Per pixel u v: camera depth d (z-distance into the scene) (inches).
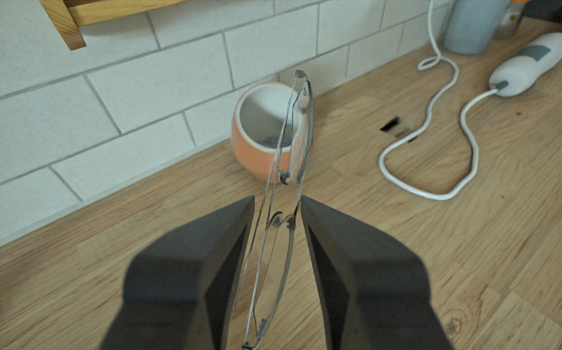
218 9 11.77
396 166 13.57
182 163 14.56
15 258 11.16
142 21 10.35
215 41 12.47
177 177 13.86
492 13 22.28
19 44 8.71
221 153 14.95
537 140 14.32
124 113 11.84
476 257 10.15
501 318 8.72
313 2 14.46
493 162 13.40
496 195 12.03
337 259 3.28
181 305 2.69
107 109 11.34
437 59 20.50
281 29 14.21
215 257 3.19
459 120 15.83
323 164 13.94
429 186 12.58
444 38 23.86
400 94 18.07
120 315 2.59
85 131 11.30
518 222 11.06
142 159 13.59
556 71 19.02
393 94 18.11
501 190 12.21
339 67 18.63
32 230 12.06
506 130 15.00
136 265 2.75
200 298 2.76
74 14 7.05
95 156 12.12
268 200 12.53
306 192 12.73
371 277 2.71
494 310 8.89
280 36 14.41
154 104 12.40
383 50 20.57
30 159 10.68
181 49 11.77
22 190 11.12
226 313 3.90
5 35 8.42
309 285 9.77
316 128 16.03
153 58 11.30
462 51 21.93
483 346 8.23
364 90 18.65
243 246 4.82
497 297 9.16
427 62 20.96
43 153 10.83
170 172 14.14
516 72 15.81
